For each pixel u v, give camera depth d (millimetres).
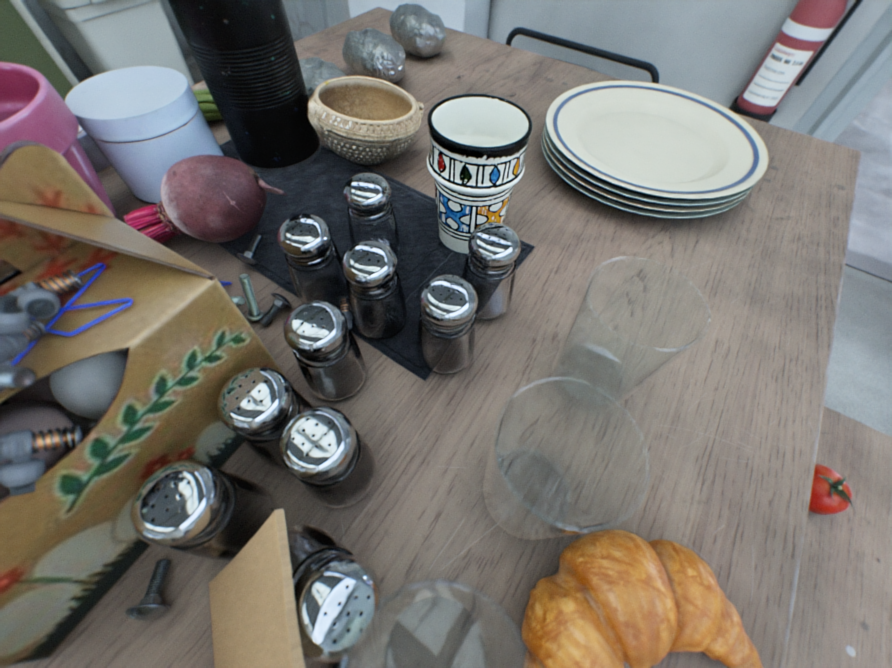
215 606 218
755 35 1147
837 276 383
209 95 487
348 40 549
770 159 496
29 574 177
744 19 1137
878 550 516
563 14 1386
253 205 350
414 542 246
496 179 306
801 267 389
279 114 405
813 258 397
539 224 417
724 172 413
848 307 1331
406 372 313
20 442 151
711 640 198
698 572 200
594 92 501
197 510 181
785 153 504
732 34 1173
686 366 322
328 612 159
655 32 1274
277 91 390
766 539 251
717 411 300
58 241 197
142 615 210
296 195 432
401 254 384
